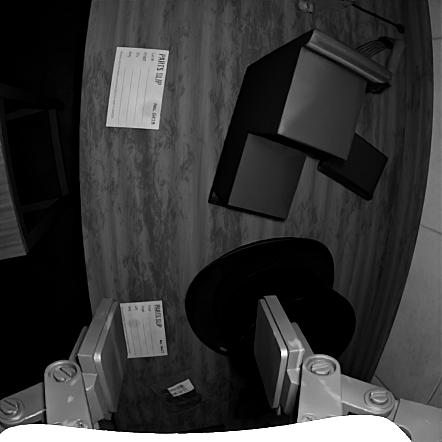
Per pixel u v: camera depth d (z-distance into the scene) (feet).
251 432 0.189
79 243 4.062
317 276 1.693
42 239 3.916
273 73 1.123
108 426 4.256
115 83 1.415
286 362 0.310
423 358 1.757
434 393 1.581
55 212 2.812
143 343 1.877
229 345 1.474
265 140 1.298
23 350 4.304
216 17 1.422
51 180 3.731
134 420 2.083
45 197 3.772
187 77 1.495
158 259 1.746
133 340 1.855
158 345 1.904
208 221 1.748
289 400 0.297
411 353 1.886
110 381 0.315
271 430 0.190
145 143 1.550
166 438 0.180
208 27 1.432
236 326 1.449
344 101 0.992
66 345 4.453
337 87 0.973
